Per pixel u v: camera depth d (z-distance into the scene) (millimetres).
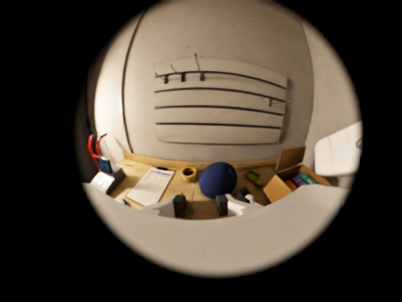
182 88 384
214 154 532
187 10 179
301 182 252
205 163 524
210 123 463
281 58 352
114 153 472
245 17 230
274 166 572
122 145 458
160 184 358
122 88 324
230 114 443
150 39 242
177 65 334
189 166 524
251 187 398
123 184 254
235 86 398
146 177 373
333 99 250
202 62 343
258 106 438
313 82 402
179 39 285
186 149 507
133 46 226
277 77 384
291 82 411
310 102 465
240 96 416
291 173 348
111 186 178
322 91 340
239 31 287
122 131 423
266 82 407
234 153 541
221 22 255
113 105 346
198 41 306
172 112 414
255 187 395
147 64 312
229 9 196
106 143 428
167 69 334
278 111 455
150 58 301
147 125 437
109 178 195
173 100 394
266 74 379
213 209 276
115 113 370
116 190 195
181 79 362
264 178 458
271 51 337
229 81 388
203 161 543
